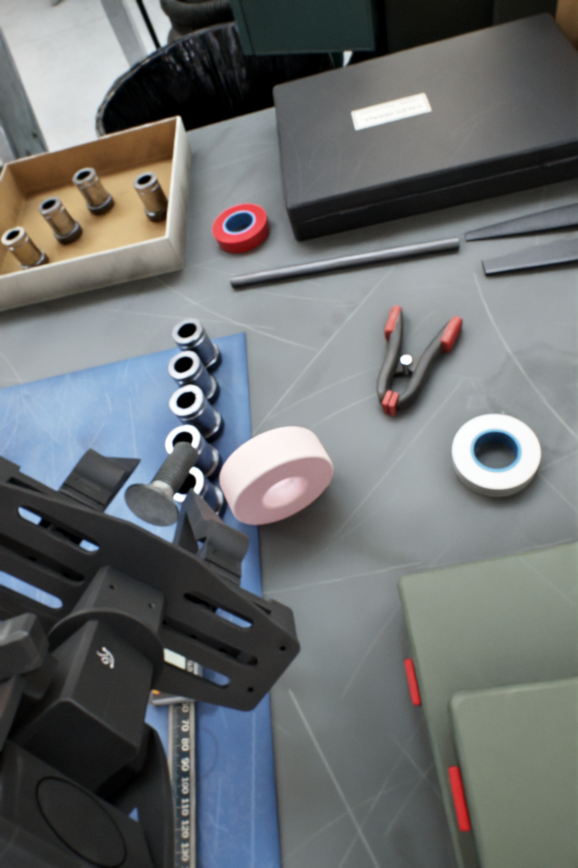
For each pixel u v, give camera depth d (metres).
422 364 0.400
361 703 0.309
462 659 0.269
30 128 1.122
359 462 0.385
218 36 1.268
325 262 0.478
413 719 0.299
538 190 0.482
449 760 0.249
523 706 0.219
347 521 0.365
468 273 0.451
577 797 0.201
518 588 0.280
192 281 0.517
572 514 0.337
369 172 0.480
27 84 2.871
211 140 0.633
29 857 0.103
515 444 0.356
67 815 0.120
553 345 0.400
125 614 0.178
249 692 0.235
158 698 0.316
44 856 0.104
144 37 2.855
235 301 0.491
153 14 2.981
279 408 0.423
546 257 0.434
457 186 0.475
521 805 0.204
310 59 1.175
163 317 0.501
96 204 0.588
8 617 0.211
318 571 0.352
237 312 0.484
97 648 0.167
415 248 0.465
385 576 0.342
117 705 0.157
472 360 0.408
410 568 0.341
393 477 0.374
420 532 0.351
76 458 0.438
